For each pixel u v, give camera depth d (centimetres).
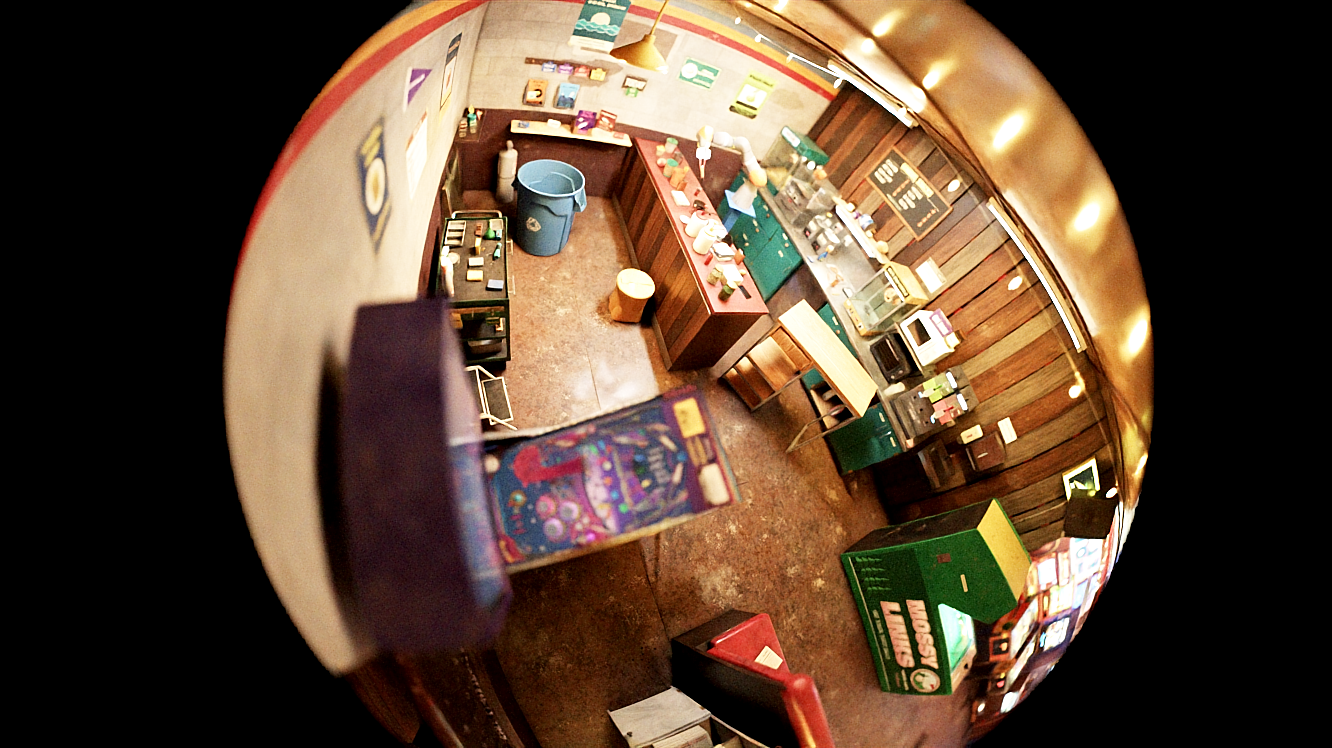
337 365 57.2
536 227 283.1
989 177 122.3
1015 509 223.3
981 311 251.1
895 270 280.9
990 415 251.4
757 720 120.6
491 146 281.8
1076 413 171.8
